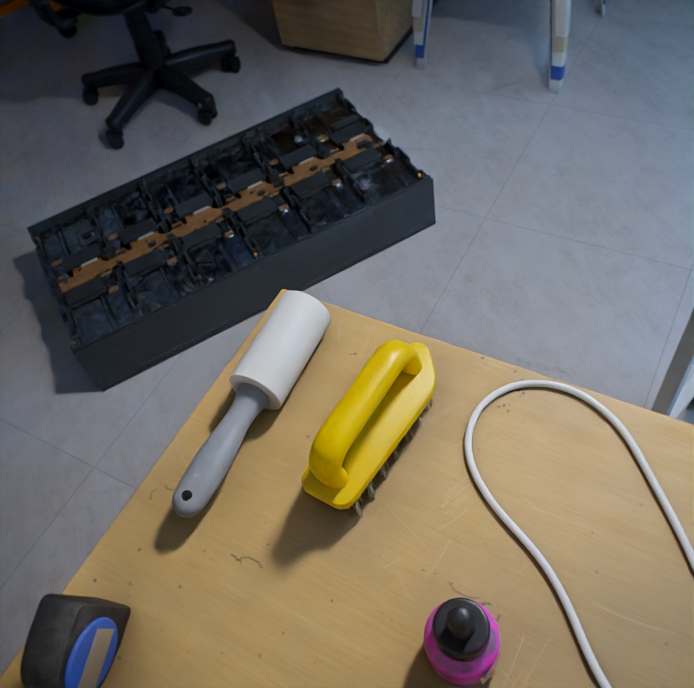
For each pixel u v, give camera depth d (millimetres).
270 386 580
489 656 439
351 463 535
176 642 509
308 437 595
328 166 1834
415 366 562
